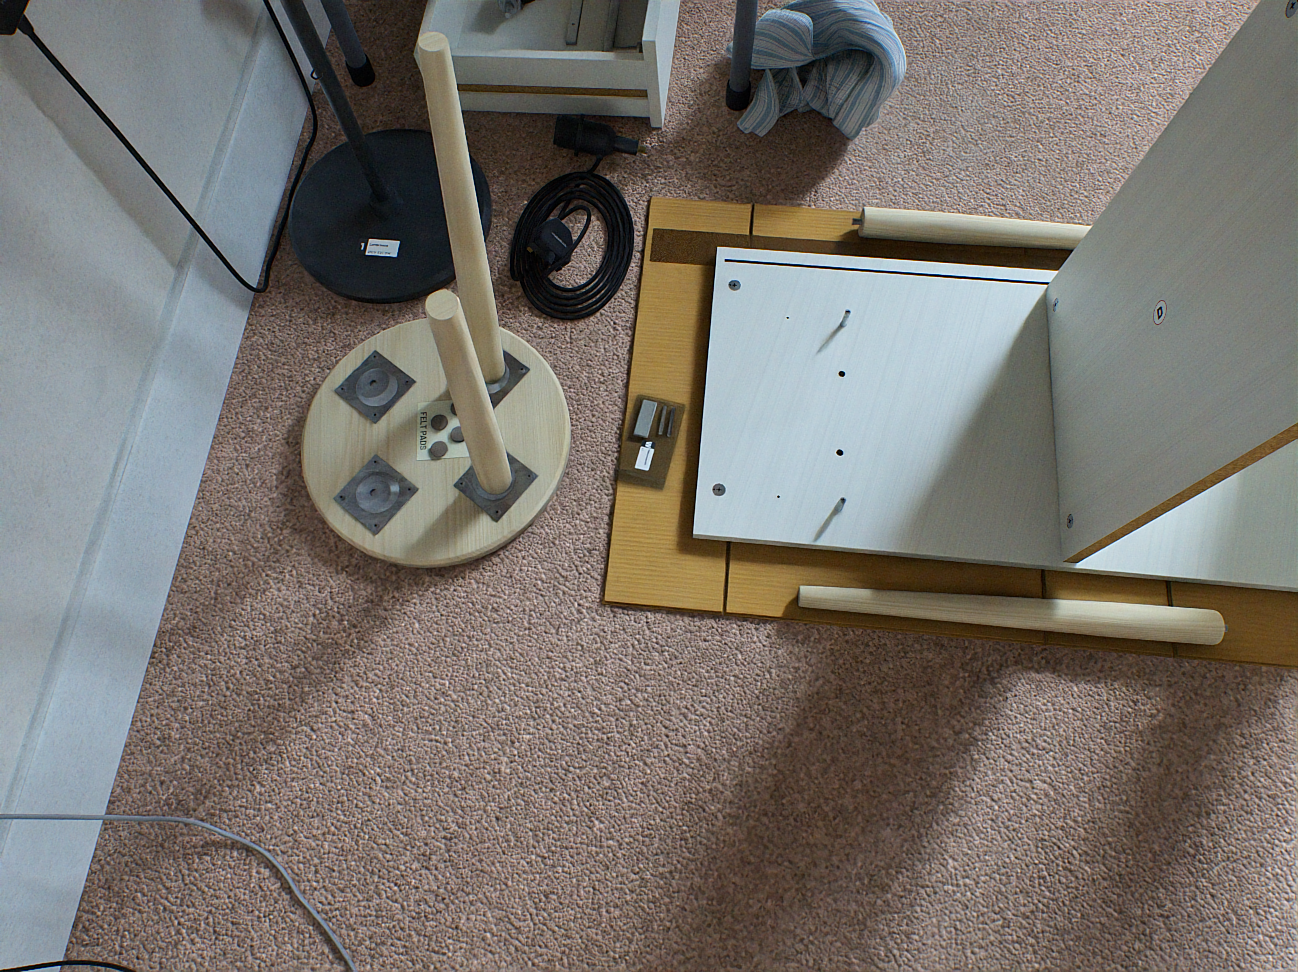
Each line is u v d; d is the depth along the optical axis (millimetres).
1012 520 919
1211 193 688
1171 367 724
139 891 835
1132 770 854
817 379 978
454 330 552
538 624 913
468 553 919
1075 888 819
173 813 858
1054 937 806
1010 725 870
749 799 852
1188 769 853
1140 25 1170
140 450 866
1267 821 836
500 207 1091
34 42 680
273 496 967
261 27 1034
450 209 739
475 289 829
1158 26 1168
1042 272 1019
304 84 1063
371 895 829
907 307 1007
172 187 904
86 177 780
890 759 861
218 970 810
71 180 762
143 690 899
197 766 872
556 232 1031
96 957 816
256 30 1032
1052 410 960
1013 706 876
